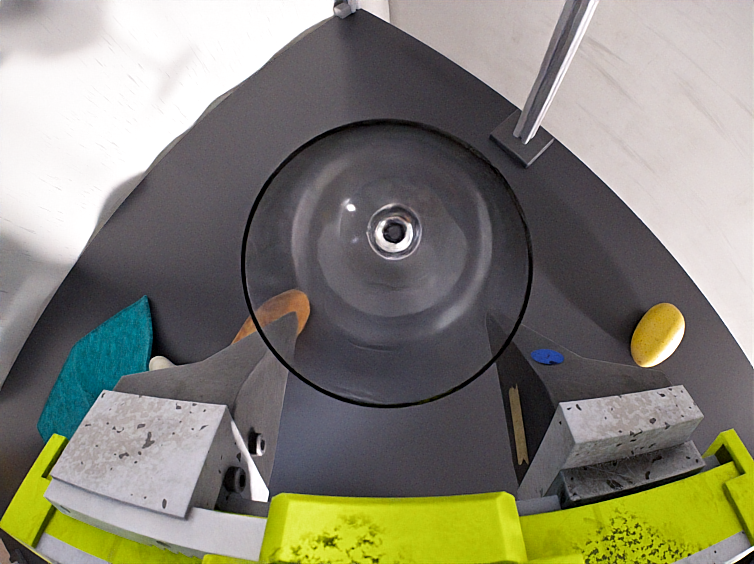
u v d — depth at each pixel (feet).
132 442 0.204
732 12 0.750
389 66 1.462
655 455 0.212
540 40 1.801
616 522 0.178
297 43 1.543
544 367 0.286
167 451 0.202
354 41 1.511
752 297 1.648
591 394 0.245
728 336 1.113
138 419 0.222
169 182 1.464
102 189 1.364
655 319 1.048
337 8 1.498
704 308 1.149
